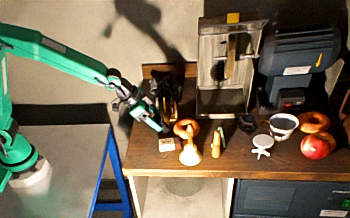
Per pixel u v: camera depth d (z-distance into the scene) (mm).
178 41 1395
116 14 1347
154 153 1163
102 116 1765
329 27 1066
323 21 1284
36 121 1862
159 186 1579
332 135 1121
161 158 1141
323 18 1276
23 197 1177
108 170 2113
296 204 1214
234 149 1129
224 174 1076
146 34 1390
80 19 1384
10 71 1630
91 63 925
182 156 1112
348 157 1047
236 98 1326
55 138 1395
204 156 1122
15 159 1141
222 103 1315
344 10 1110
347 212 1208
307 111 1206
